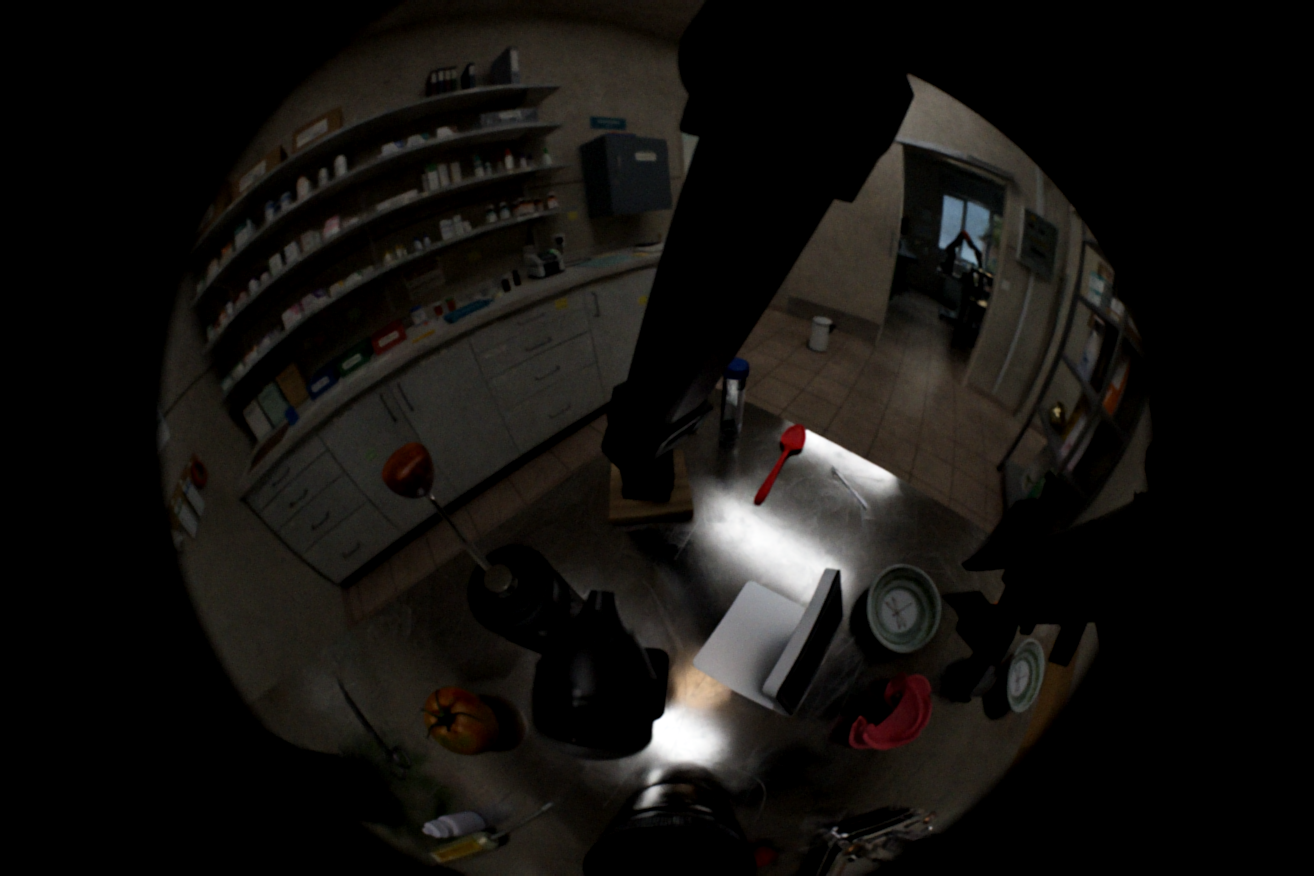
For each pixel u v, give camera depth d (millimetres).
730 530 317
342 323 931
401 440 1040
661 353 174
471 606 130
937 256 3736
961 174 2255
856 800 69
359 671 159
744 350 2490
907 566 222
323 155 362
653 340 174
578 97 1120
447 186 869
